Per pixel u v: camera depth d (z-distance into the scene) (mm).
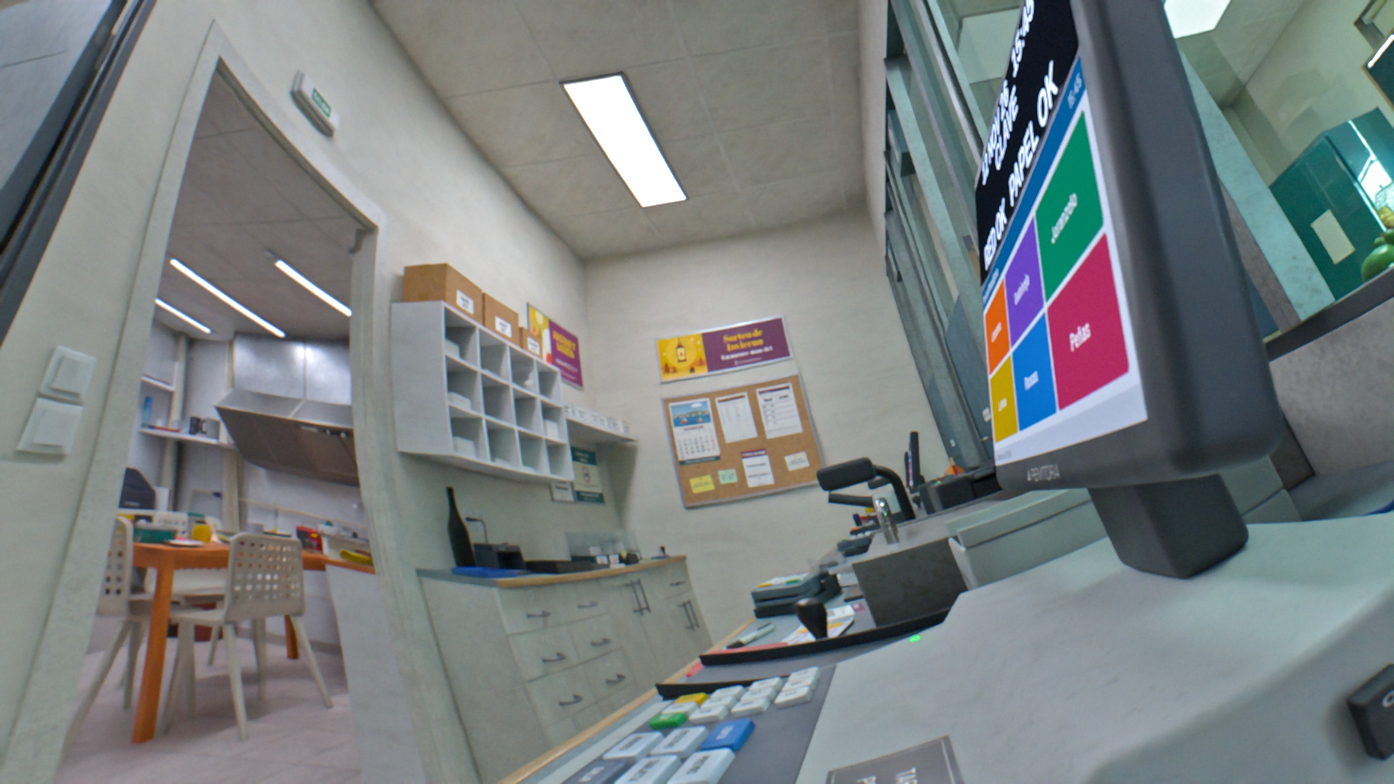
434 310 1295
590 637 1021
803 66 2701
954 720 105
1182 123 164
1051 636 138
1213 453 105
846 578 782
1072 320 178
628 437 2457
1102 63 177
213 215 989
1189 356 120
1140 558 175
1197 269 134
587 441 2336
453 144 2000
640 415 2699
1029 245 241
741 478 2605
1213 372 117
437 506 961
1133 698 78
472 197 2063
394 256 1353
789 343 3215
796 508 2570
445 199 1825
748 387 2977
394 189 1470
